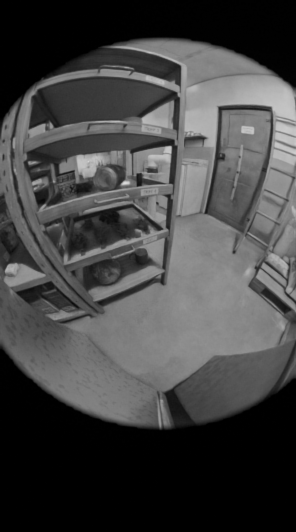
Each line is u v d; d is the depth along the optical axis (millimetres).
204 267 1034
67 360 113
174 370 337
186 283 887
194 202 1911
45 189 1296
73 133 160
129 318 621
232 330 521
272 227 1073
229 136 1161
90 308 538
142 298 761
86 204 288
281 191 840
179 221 1780
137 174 464
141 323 601
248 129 866
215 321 602
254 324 511
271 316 513
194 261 1098
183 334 545
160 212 2028
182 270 1002
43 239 238
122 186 530
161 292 813
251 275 918
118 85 139
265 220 1144
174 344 488
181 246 1284
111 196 323
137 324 592
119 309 666
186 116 1461
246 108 657
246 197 1364
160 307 710
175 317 648
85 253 429
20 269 250
